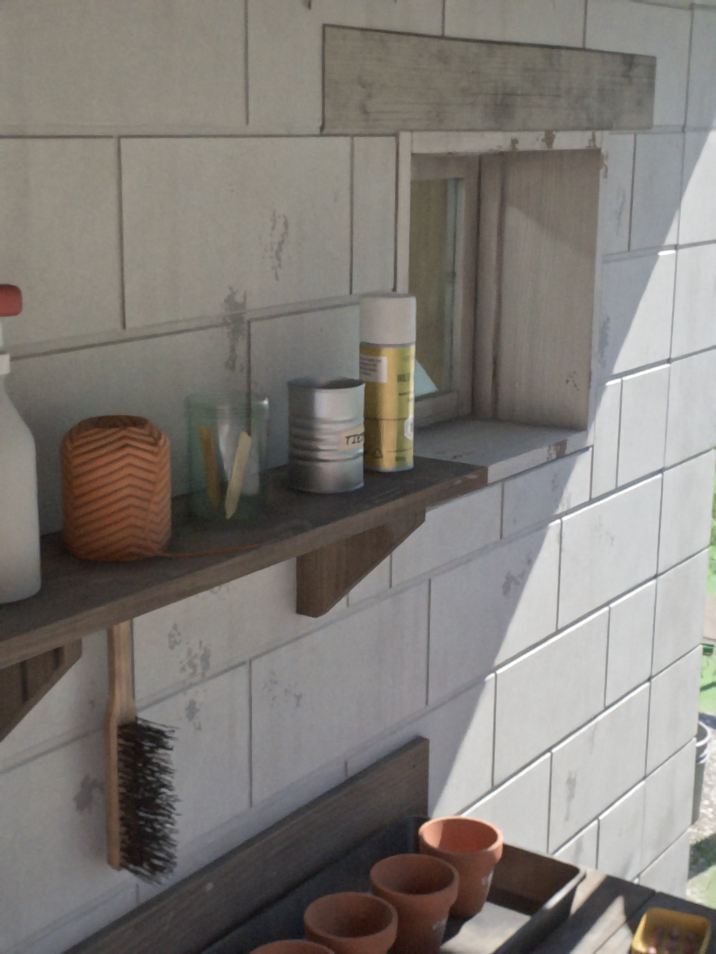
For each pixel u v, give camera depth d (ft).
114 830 5.116
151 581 4.326
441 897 5.713
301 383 5.491
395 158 6.149
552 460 7.771
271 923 5.810
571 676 8.302
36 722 4.902
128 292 4.967
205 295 5.290
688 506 9.378
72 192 4.698
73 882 5.162
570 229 7.839
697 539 9.587
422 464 5.826
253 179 5.417
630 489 8.609
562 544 7.973
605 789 8.928
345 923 5.686
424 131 6.285
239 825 5.918
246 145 5.358
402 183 6.203
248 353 5.550
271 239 5.552
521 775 7.956
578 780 8.582
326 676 6.279
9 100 4.439
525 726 7.912
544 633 7.945
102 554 4.502
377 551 5.732
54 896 5.093
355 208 5.967
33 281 4.617
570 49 7.220
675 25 8.197
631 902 6.309
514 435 7.859
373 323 5.581
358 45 5.809
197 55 5.081
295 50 5.514
